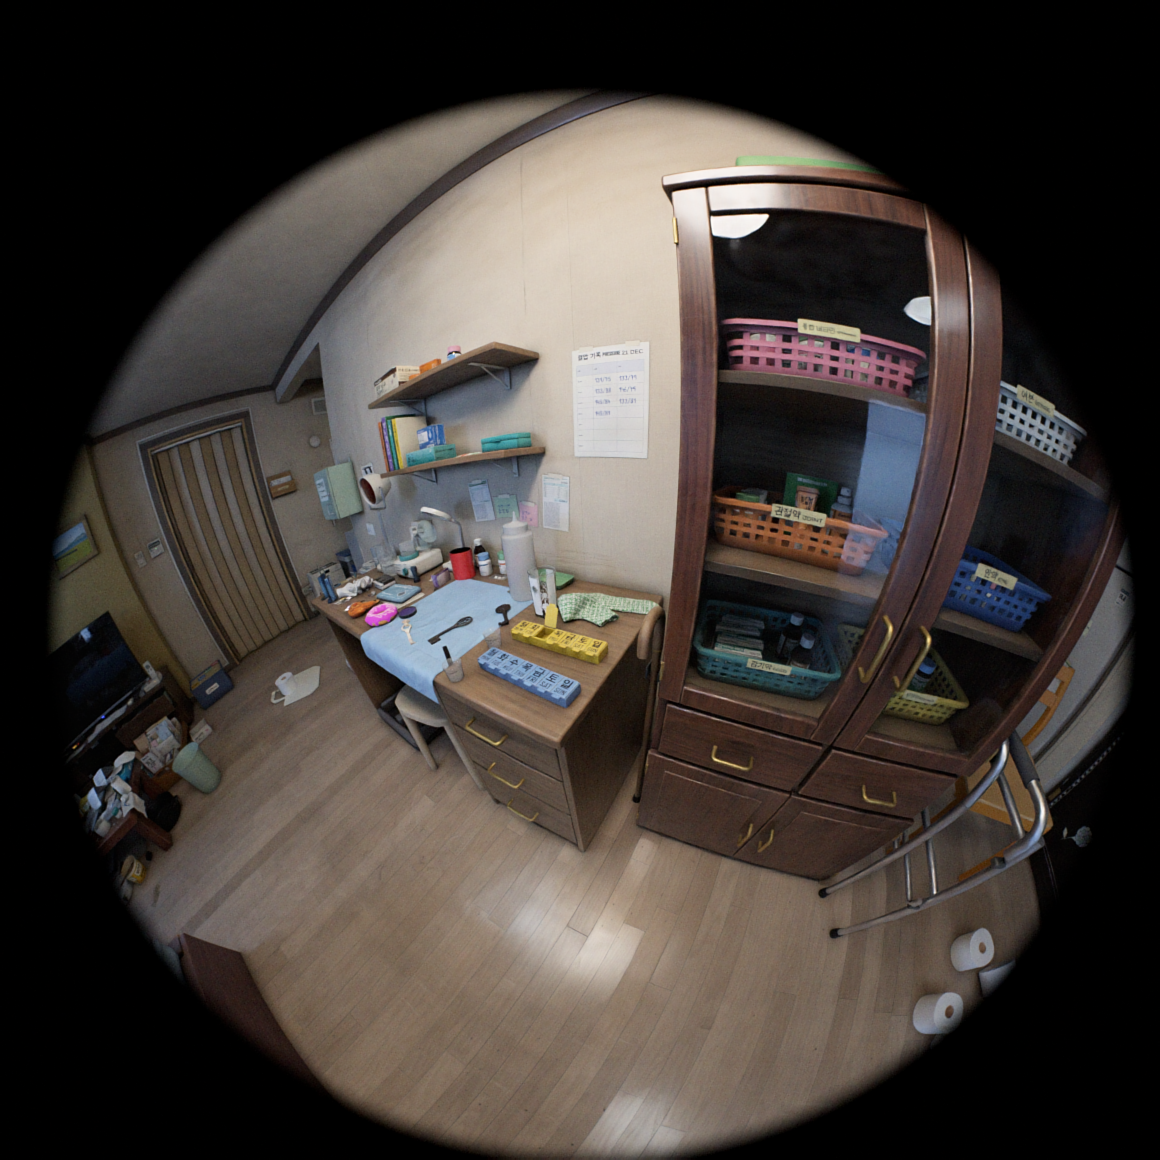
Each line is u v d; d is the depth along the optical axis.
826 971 0.439
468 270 0.554
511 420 0.808
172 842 0.512
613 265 0.447
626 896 0.774
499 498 0.981
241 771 0.996
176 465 0.973
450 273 0.574
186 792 0.765
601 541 0.892
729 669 0.565
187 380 0.624
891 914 0.368
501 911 0.728
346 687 1.626
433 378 0.676
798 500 0.431
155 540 0.952
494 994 0.499
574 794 0.657
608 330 0.557
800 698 0.535
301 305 0.704
